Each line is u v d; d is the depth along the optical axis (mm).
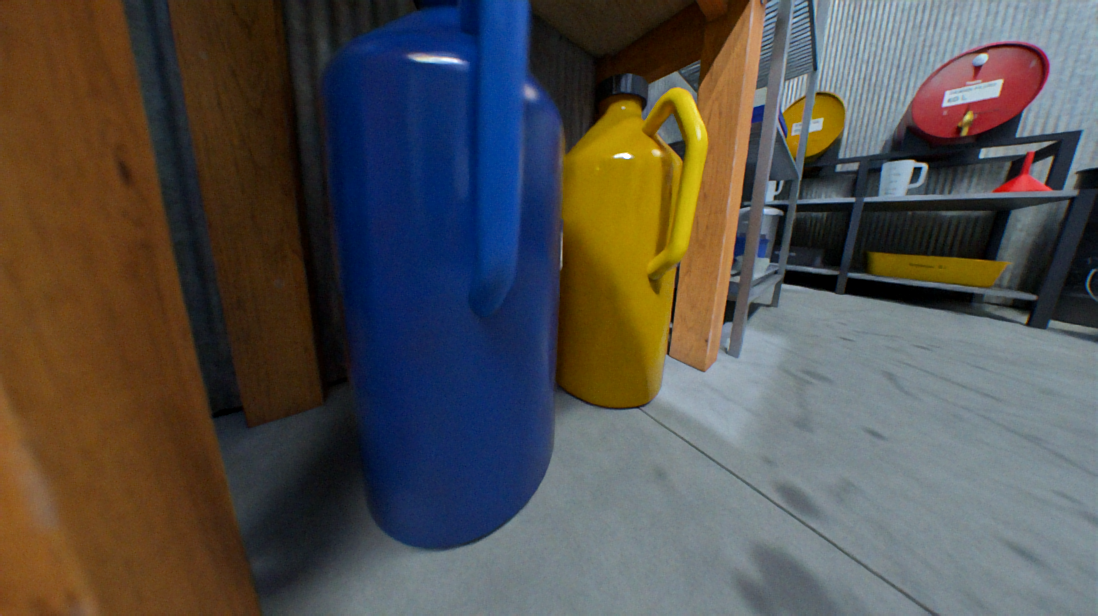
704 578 208
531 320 225
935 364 604
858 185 1448
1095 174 992
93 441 83
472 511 216
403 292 174
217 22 267
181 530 114
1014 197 967
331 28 362
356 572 201
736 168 470
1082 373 584
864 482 294
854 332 810
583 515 255
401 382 187
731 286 650
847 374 544
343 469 287
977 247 1366
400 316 177
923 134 1215
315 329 373
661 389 472
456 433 199
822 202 1438
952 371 572
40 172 75
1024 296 969
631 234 360
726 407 426
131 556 91
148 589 96
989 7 1277
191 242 308
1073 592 197
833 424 390
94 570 79
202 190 278
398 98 153
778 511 261
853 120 1720
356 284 182
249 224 306
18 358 67
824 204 1495
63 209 80
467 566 210
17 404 66
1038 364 625
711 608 190
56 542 72
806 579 207
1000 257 1312
